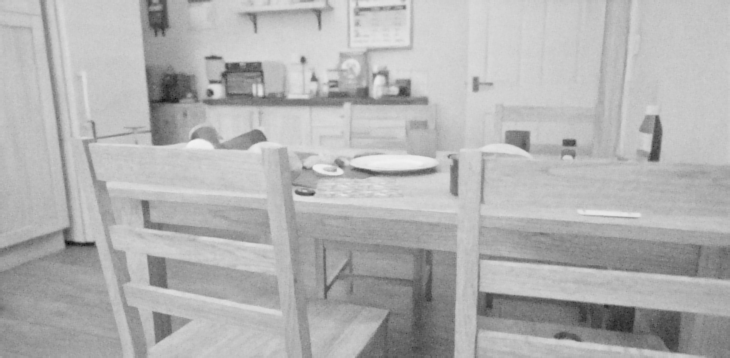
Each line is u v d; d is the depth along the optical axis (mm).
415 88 3538
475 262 670
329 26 3657
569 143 1327
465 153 624
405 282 2010
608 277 637
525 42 3132
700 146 1334
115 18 3066
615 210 607
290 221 714
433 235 1062
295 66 3804
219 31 3952
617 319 1634
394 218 1013
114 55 3073
